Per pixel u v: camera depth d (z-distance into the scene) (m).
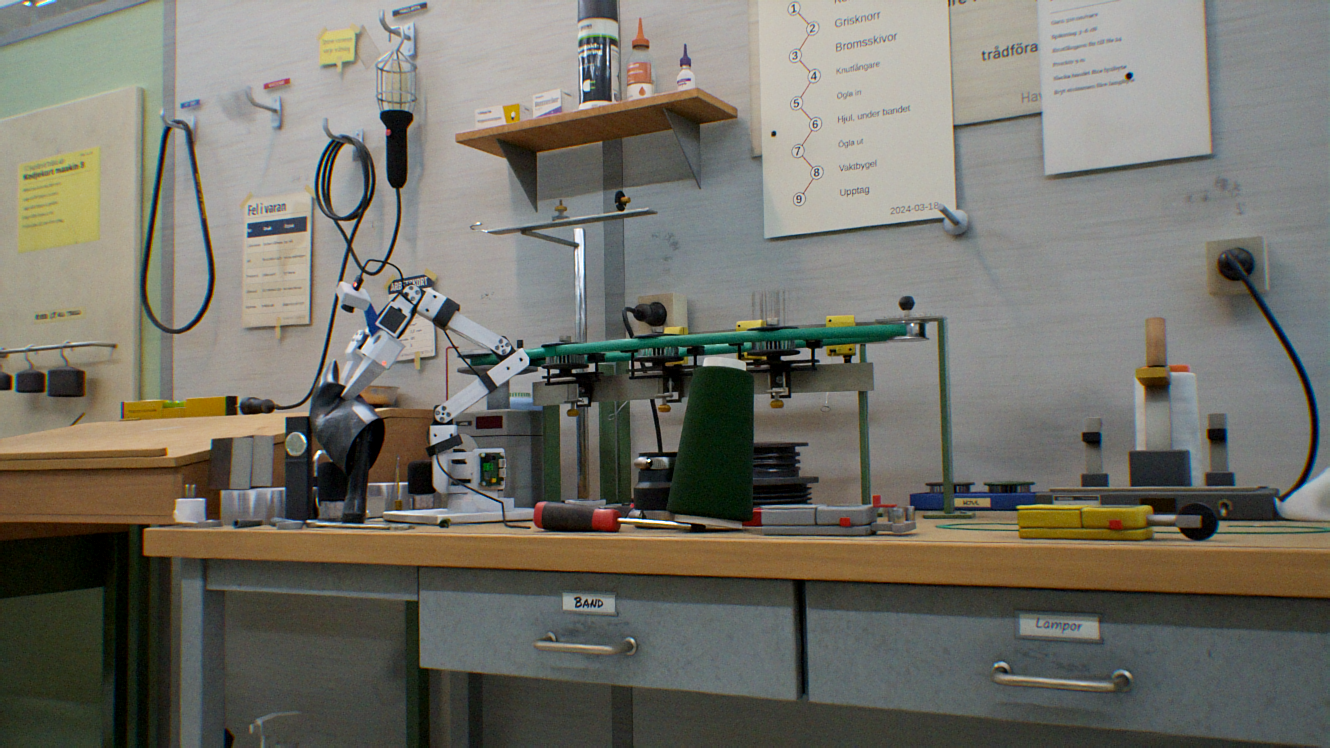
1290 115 1.529
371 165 2.255
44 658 2.722
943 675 1.084
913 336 1.446
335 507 1.535
